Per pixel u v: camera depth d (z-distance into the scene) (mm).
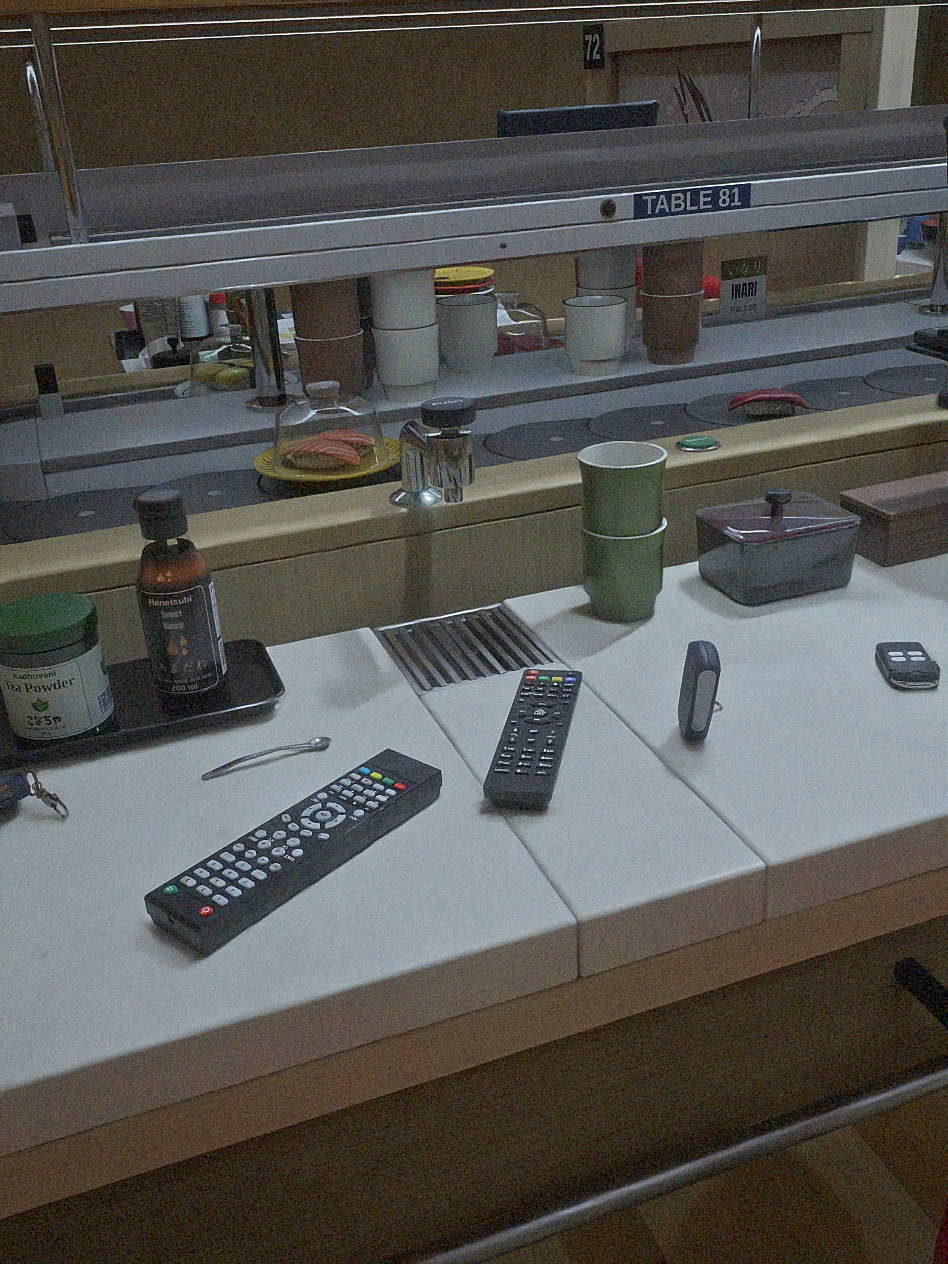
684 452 1139
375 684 943
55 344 3512
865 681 906
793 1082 1422
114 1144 617
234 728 891
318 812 743
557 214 1039
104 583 961
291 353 1649
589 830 748
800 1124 1195
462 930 667
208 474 1205
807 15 1929
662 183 1235
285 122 3519
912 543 1102
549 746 808
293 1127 1171
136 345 2332
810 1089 1438
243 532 1000
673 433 1252
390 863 728
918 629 982
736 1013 1338
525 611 1055
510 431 1291
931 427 1197
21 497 1177
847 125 1429
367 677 955
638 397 1369
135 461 1197
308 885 712
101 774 840
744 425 1211
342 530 1016
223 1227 1189
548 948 671
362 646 1007
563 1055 1266
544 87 3745
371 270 1000
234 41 3390
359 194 1261
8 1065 592
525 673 907
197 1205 1166
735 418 1291
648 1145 1372
